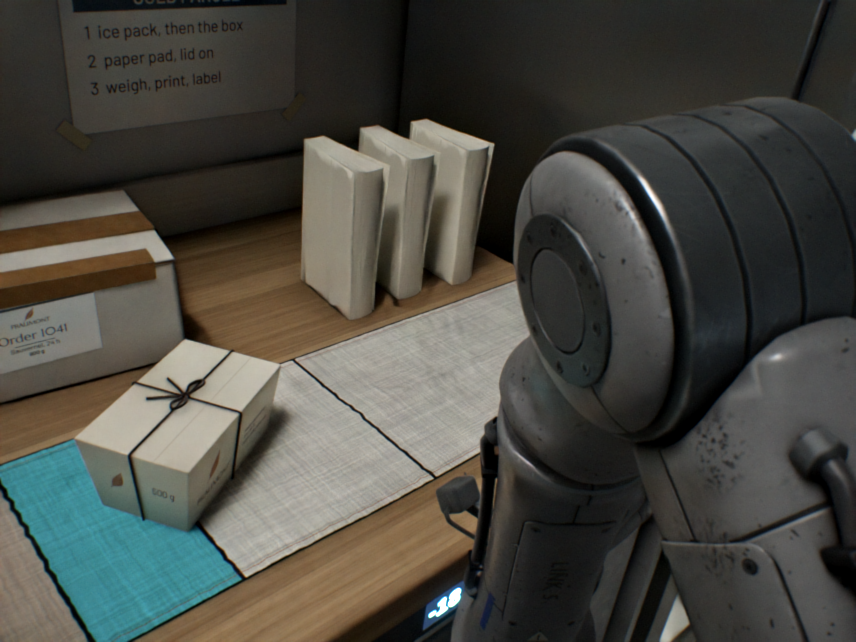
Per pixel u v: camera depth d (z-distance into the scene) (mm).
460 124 1119
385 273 961
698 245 192
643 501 601
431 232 1002
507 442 333
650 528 991
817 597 192
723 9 796
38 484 634
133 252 741
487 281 1018
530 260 241
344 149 869
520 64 1009
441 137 942
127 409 612
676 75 853
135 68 928
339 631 548
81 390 744
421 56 1142
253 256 1012
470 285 1003
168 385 644
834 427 197
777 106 228
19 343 694
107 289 719
